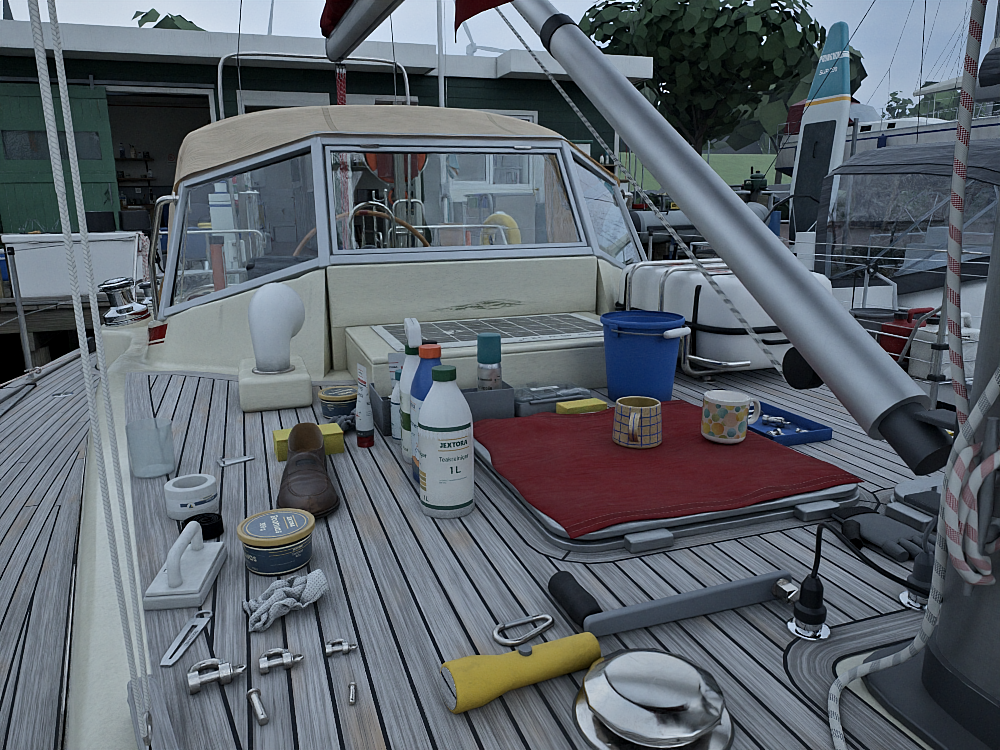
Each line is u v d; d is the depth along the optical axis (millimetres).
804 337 874
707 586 939
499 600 912
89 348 4179
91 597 936
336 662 792
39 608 1524
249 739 679
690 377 2048
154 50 8357
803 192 9234
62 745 892
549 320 2211
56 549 1787
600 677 701
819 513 1124
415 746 668
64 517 1971
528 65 9788
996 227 628
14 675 1306
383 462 1404
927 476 1300
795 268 922
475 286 2276
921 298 4923
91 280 431
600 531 1033
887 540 1024
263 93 9381
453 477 1133
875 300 4999
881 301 5018
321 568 997
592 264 2391
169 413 1755
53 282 6345
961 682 667
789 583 895
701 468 1267
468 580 961
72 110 8701
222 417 1716
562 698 730
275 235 16644
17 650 1380
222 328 2242
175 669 783
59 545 1808
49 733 1161
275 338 1759
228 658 801
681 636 832
